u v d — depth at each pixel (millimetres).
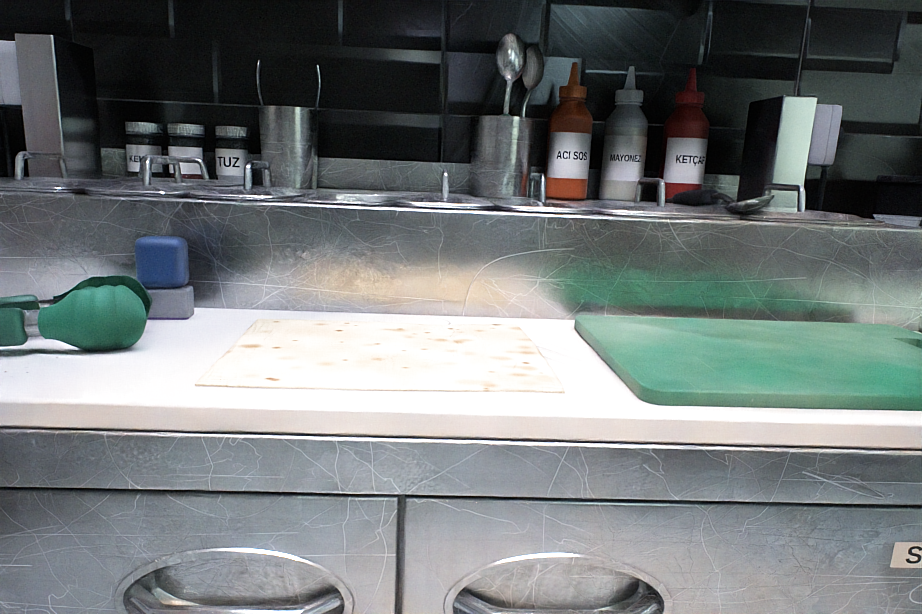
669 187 985
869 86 1072
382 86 1044
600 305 670
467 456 409
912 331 628
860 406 435
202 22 1014
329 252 647
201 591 456
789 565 441
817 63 1060
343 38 1027
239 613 415
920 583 448
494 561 432
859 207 1117
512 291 663
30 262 639
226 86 1036
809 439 418
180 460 403
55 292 646
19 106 851
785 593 446
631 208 686
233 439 401
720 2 1036
